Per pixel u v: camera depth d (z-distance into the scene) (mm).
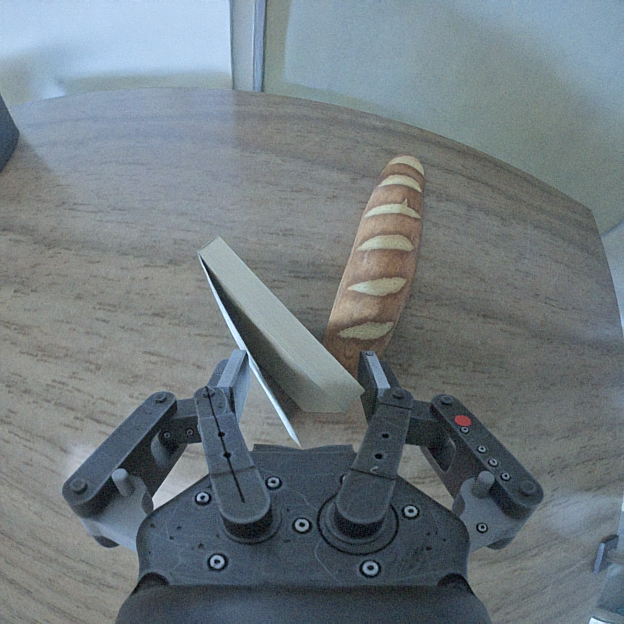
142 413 94
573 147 455
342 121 434
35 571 166
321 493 70
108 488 63
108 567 196
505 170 465
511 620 210
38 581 161
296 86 511
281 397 288
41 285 284
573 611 206
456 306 348
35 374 250
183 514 59
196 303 307
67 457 230
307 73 480
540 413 317
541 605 217
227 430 84
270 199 362
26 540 179
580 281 408
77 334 275
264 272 328
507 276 378
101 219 323
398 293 291
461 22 316
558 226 443
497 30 305
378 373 129
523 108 428
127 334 285
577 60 282
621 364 368
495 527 59
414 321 334
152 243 322
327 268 340
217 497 58
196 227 336
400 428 86
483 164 457
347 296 290
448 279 359
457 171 435
